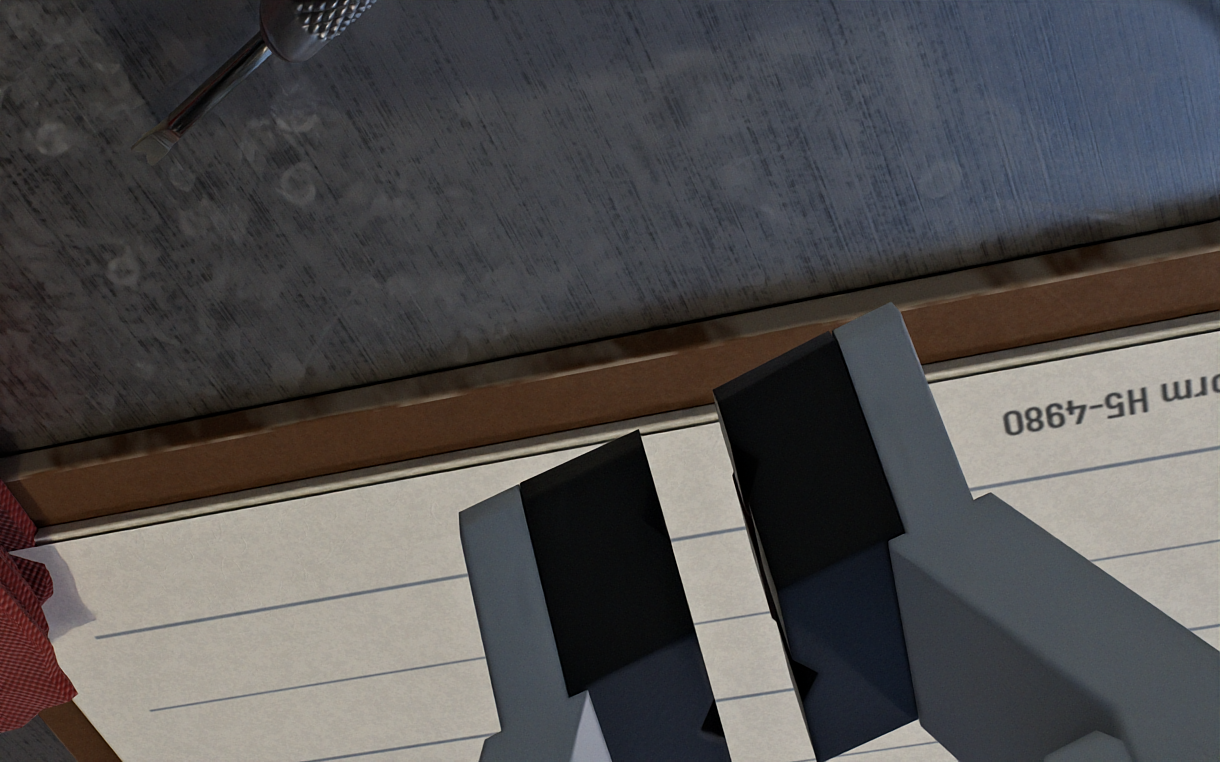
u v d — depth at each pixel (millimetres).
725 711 326
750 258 259
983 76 237
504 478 283
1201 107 240
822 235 256
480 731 332
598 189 251
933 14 230
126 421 285
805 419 152
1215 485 281
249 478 288
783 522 148
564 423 278
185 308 268
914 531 144
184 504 291
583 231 256
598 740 147
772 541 147
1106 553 293
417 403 275
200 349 274
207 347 274
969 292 258
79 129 245
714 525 290
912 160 247
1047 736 142
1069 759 131
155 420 285
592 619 147
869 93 239
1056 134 243
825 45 234
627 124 243
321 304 267
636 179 250
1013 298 258
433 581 301
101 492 291
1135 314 260
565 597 149
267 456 284
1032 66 235
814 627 148
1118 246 255
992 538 142
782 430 152
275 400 281
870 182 249
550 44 234
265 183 251
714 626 308
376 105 242
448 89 240
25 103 243
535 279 263
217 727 332
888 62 235
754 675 318
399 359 275
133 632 313
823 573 145
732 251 258
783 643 156
